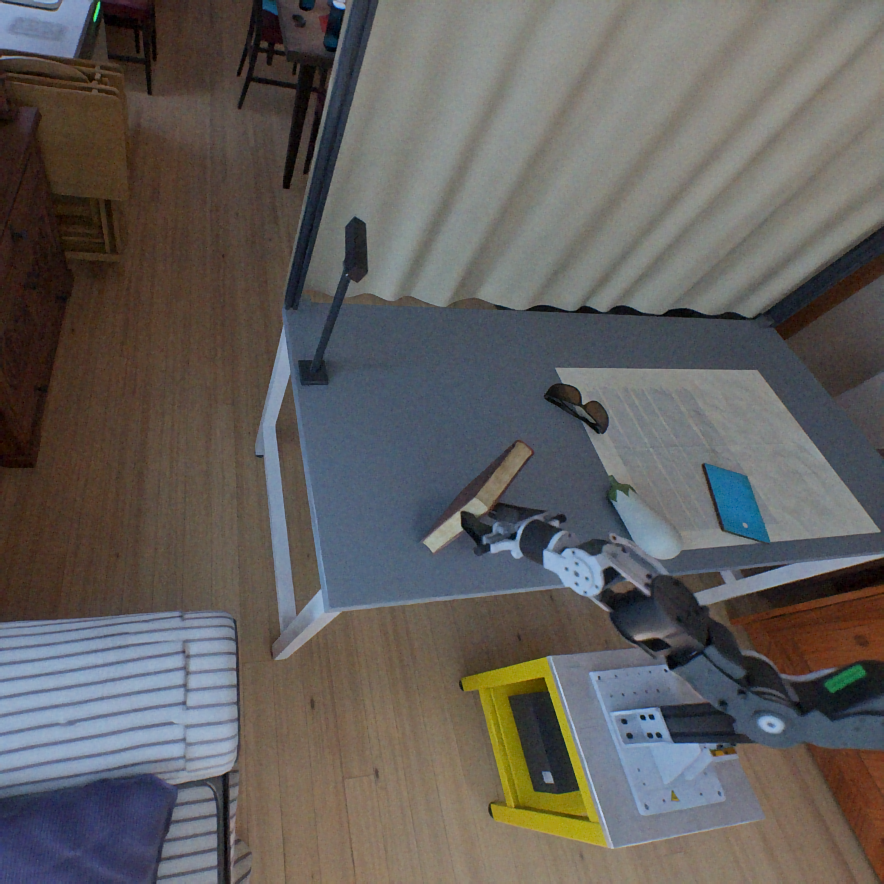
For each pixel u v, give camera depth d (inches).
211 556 61.81
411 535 37.02
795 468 48.56
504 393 46.72
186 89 121.82
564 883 50.38
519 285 51.30
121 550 59.87
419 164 39.28
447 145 37.81
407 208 42.57
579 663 44.31
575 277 52.00
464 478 40.67
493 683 52.16
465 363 47.92
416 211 42.59
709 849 54.41
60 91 60.37
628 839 37.73
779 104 38.69
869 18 34.01
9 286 54.24
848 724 21.02
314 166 36.77
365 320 48.57
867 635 56.18
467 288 51.66
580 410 47.36
